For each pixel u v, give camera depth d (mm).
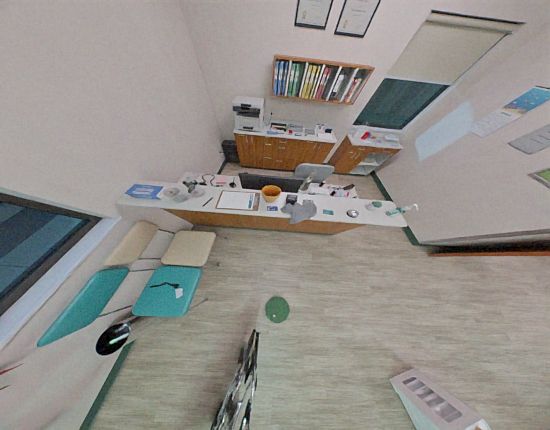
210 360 1101
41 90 542
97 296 761
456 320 1401
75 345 758
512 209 1170
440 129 1768
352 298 1449
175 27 1125
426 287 1576
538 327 1419
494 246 1675
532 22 1113
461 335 1328
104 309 880
